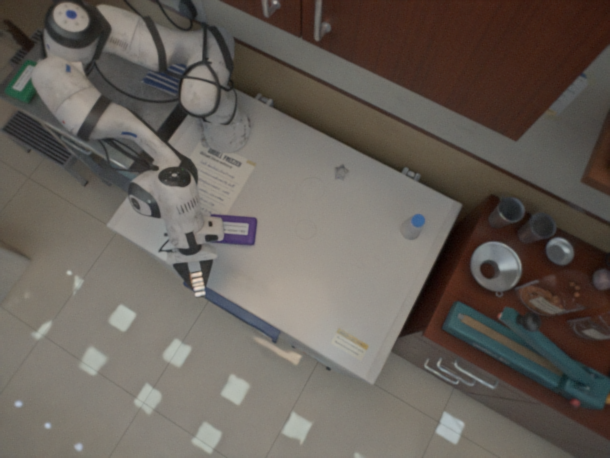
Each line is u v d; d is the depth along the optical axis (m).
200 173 1.434
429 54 0.634
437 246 1.359
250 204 1.403
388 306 1.306
